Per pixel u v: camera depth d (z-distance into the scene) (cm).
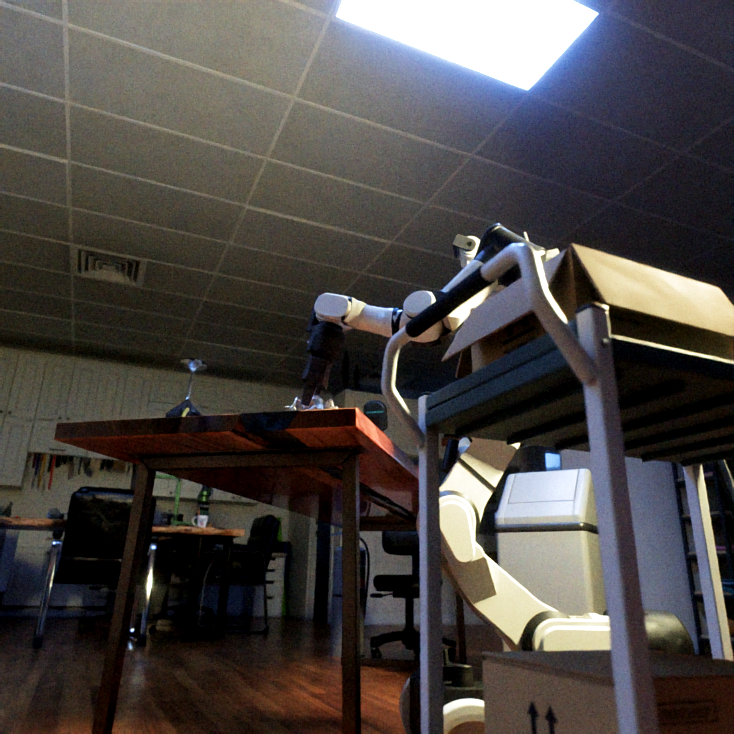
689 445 105.8
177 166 425.9
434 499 95.0
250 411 829.9
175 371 843.4
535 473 257.0
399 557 684.1
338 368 818.8
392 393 98.1
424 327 89.8
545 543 230.6
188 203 467.4
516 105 364.9
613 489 61.0
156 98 366.1
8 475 694.8
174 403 792.7
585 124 379.2
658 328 84.4
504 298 90.2
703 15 305.8
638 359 68.2
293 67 341.9
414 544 403.1
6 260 557.8
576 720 65.5
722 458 110.7
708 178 426.3
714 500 480.4
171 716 195.6
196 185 445.9
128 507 414.2
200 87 357.2
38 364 742.2
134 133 395.3
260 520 567.5
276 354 772.0
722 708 65.1
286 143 401.3
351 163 418.9
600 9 302.8
